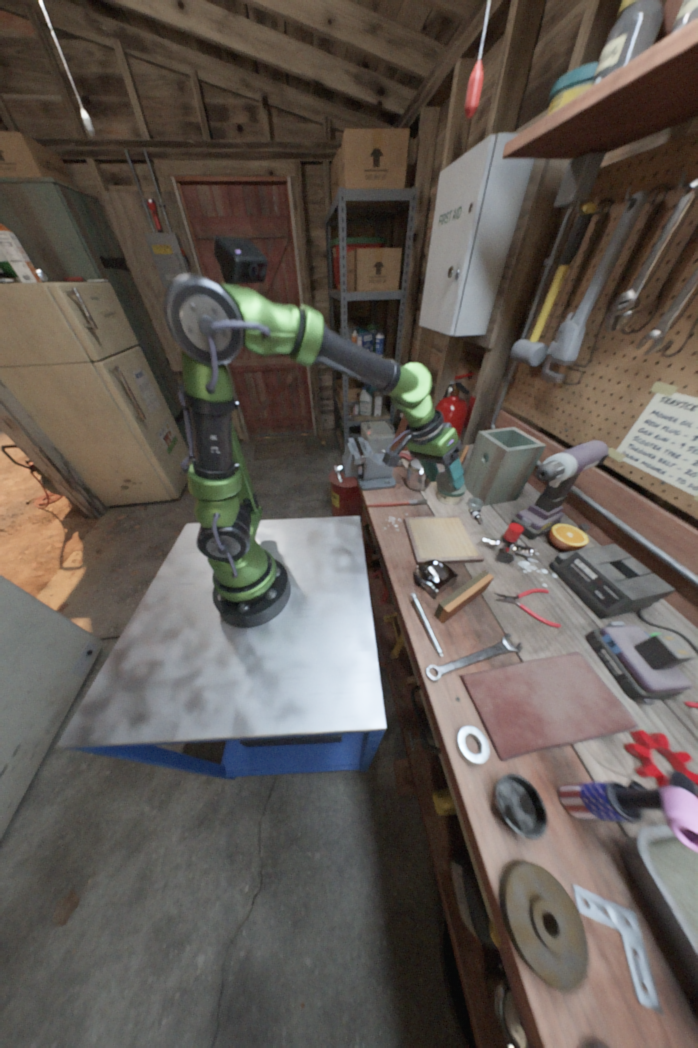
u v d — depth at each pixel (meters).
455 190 0.911
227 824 0.960
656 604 0.577
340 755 0.975
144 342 2.213
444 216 0.991
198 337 0.273
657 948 0.284
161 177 1.877
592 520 0.723
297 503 2.336
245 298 0.278
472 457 0.844
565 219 0.683
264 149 1.857
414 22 1.178
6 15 1.495
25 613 1.067
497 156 0.758
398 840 0.923
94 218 1.799
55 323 1.483
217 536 0.426
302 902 0.835
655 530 0.589
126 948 0.784
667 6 0.466
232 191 2.012
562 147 0.577
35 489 2.599
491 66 1.023
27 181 1.507
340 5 1.150
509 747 0.401
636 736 0.404
